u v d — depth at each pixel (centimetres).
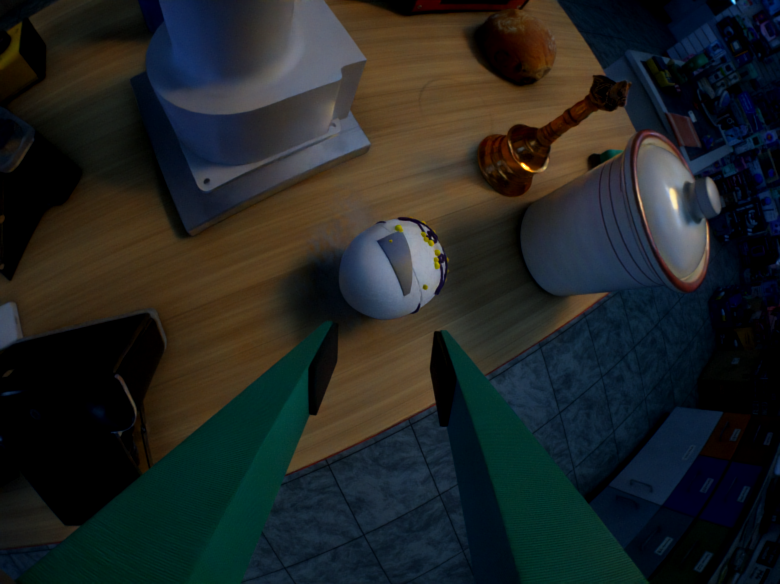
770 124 191.1
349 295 22.7
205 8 12.3
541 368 136.9
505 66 33.8
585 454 138.2
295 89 19.5
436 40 34.2
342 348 27.1
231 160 24.1
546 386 136.5
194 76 17.5
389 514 113.0
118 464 15.3
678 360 166.6
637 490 114.8
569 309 33.3
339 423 26.2
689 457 110.0
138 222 24.3
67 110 23.3
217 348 24.7
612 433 144.3
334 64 20.4
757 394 125.0
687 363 169.7
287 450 6.2
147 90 24.2
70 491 14.6
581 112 22.3
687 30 238.4
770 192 151.5
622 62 106.0
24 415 12.6
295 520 104.7
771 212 152.4
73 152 23.2
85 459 14.5
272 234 26.9
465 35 35.5
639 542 87.5
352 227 28.6
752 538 61.1
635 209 18.1
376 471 114.4
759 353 140.7
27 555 69.3
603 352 147.9
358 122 30.2
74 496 14.7
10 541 15.6
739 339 165.6
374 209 29.3
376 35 32.3
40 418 13.0
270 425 5.3
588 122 38.9
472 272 30.9
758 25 115.5
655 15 256.8
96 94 24.2
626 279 22.3
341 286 24.1
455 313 29.9
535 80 35.6
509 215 32.8
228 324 25.2
